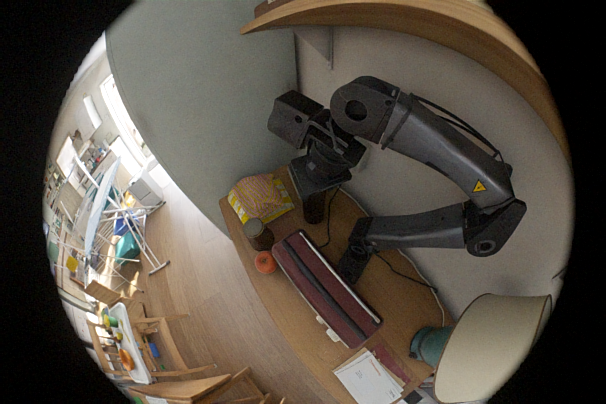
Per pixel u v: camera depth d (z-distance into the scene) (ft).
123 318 0.903
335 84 1.212
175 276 3.667
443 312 1.039
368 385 0.747
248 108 1.493
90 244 1.073
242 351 2.682
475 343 0.268
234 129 1.576
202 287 3.575
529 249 0.271
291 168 1.032
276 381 2.243
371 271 1.408
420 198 1.083
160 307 3.004
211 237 4.440
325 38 0.868
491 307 0.351
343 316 0.683
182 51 0.660
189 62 0.784
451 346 0.390
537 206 0.213
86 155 2.778
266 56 1.148
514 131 0.263
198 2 0.337
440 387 0.237
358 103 0.473
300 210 1.813
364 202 1.812
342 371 0.874
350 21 0.478
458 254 0.888
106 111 2.893
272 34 0.978
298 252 1.043
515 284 0.352
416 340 0.919
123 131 4.828
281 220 1.752
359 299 0.813
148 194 4.607
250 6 0.627
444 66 0.435
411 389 0.609
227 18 0.638
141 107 0.743
